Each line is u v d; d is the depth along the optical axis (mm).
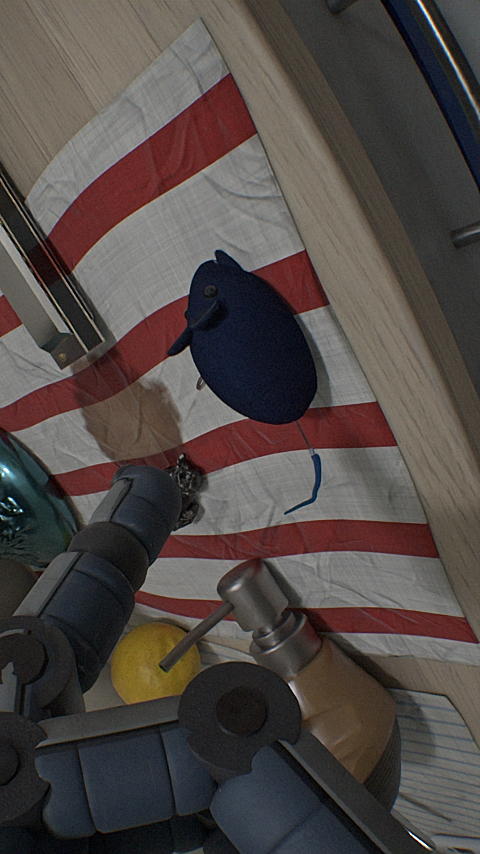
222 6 147
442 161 271
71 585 101
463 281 260
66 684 85
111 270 247
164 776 67
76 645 94
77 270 260
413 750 367
